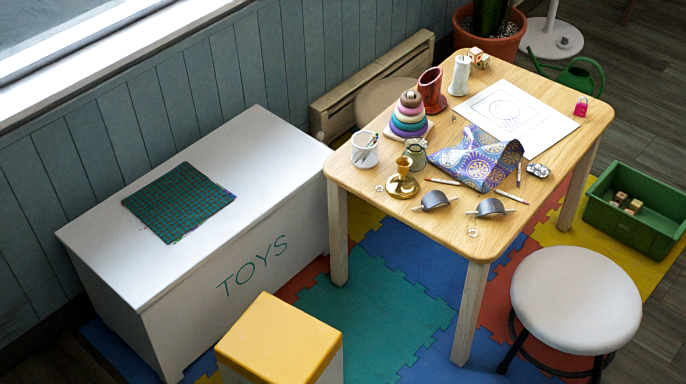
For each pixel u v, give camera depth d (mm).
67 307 1979
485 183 1712
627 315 1689
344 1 2259
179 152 2013
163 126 1913
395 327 2007
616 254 2187
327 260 2185
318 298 2082
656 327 2002
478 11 2591
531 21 3120
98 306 1912
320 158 1906
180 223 1739
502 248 1570
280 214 1851
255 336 1645
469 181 1686
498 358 1931
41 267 1826
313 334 1646
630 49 2994
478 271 1603
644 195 2298
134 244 1696
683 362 1921
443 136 1844
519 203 1667
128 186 1838
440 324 2012
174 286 1628
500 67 2061
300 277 2139
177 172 1870
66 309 1980
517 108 1917
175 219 1749
